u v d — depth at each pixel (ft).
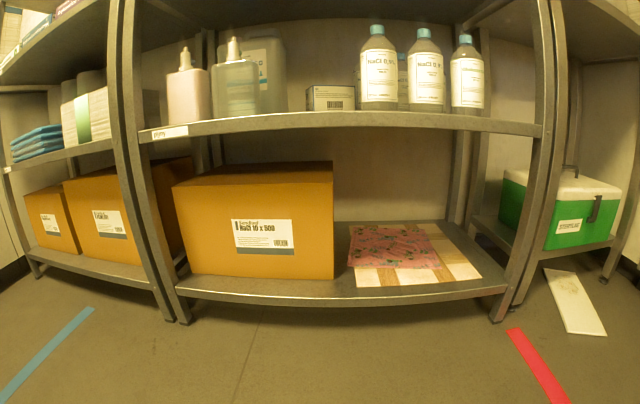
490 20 1.750
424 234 2.533
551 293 1.865
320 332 1.883
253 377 1.443
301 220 1.725
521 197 2.029
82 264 1.894
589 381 0.841
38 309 1.580
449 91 2.448
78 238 1.975
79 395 0.936
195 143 2.807
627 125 1.501
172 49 2.431
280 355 1.650
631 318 1.094
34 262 2.048
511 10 1.430
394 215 2.956
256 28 2.347
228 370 1.482
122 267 1.937
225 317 2.031
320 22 2.302
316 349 1.708
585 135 2.270
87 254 2.032
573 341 1.232
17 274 1.972
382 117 1.268
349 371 1.496
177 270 2.074
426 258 2.071
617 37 0.986
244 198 1.698
